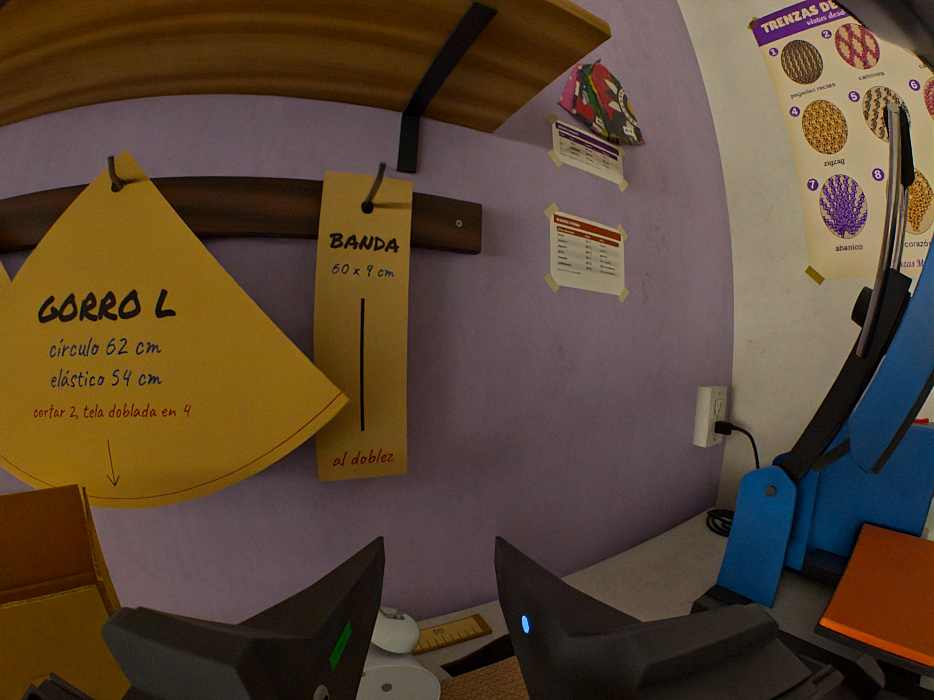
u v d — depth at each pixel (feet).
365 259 1.102
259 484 1.108
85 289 0.638
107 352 0.688
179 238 0.755
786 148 1.737
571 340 1.633
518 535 1.597
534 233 1.504
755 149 1.965
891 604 0.545
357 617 0.259
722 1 1.704
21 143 0.518
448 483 1.421
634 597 1.443
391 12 0.679
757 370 2.201
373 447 1.163
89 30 0.354
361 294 1.107
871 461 0.606
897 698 0.319
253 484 1.099
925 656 0.285
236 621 1.068
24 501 0.440
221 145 0.940
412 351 1.316
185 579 0.983
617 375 1.786
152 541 0.930
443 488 1.413
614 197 1.707
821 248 1.668
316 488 1.198
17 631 0.170
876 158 1.147
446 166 1.307
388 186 1.108
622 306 1.769
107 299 0.675
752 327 2.225
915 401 0.499
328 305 1.066
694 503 2.302
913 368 0.502
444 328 1.362
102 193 0.622
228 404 0.857
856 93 1.098
